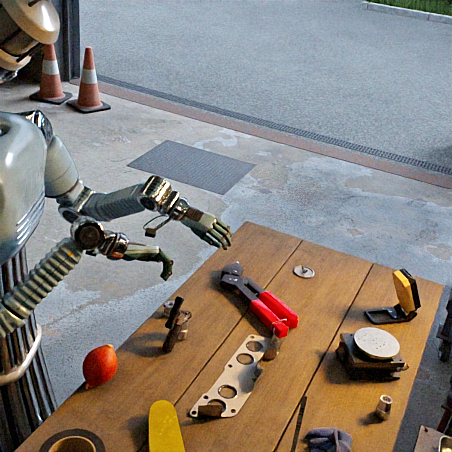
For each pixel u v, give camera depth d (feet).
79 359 8.465
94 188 12.672
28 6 3.954
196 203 12.597
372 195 13.788
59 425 4.146
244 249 6.238
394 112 18.848
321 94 19.642
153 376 4.603
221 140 15.569
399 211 13.259
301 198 13.296
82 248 4.520
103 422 4.200
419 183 14.595
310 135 16.513
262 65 21.733
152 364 4.707
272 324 5.140
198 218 5.161
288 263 6.104
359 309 5.586
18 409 5.443
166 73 19.770
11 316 4.425
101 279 10.052
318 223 12.430
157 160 14.139
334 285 5.866
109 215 5.677
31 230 4.919
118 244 4.605
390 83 21.425
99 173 13.273
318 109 18.393
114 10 26.178
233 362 4.808
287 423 4.368
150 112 16.681
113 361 4.417
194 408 4.369
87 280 9.991
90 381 4.391
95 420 4.208
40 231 11.081
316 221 12.492
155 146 14.808
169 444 4.041
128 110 16.624
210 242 5.141
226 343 4.997
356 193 13.790
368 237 12.163
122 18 25.186
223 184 13.457
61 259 4.495
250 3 30.650
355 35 27.095
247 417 4.366
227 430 4.250
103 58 20.346
